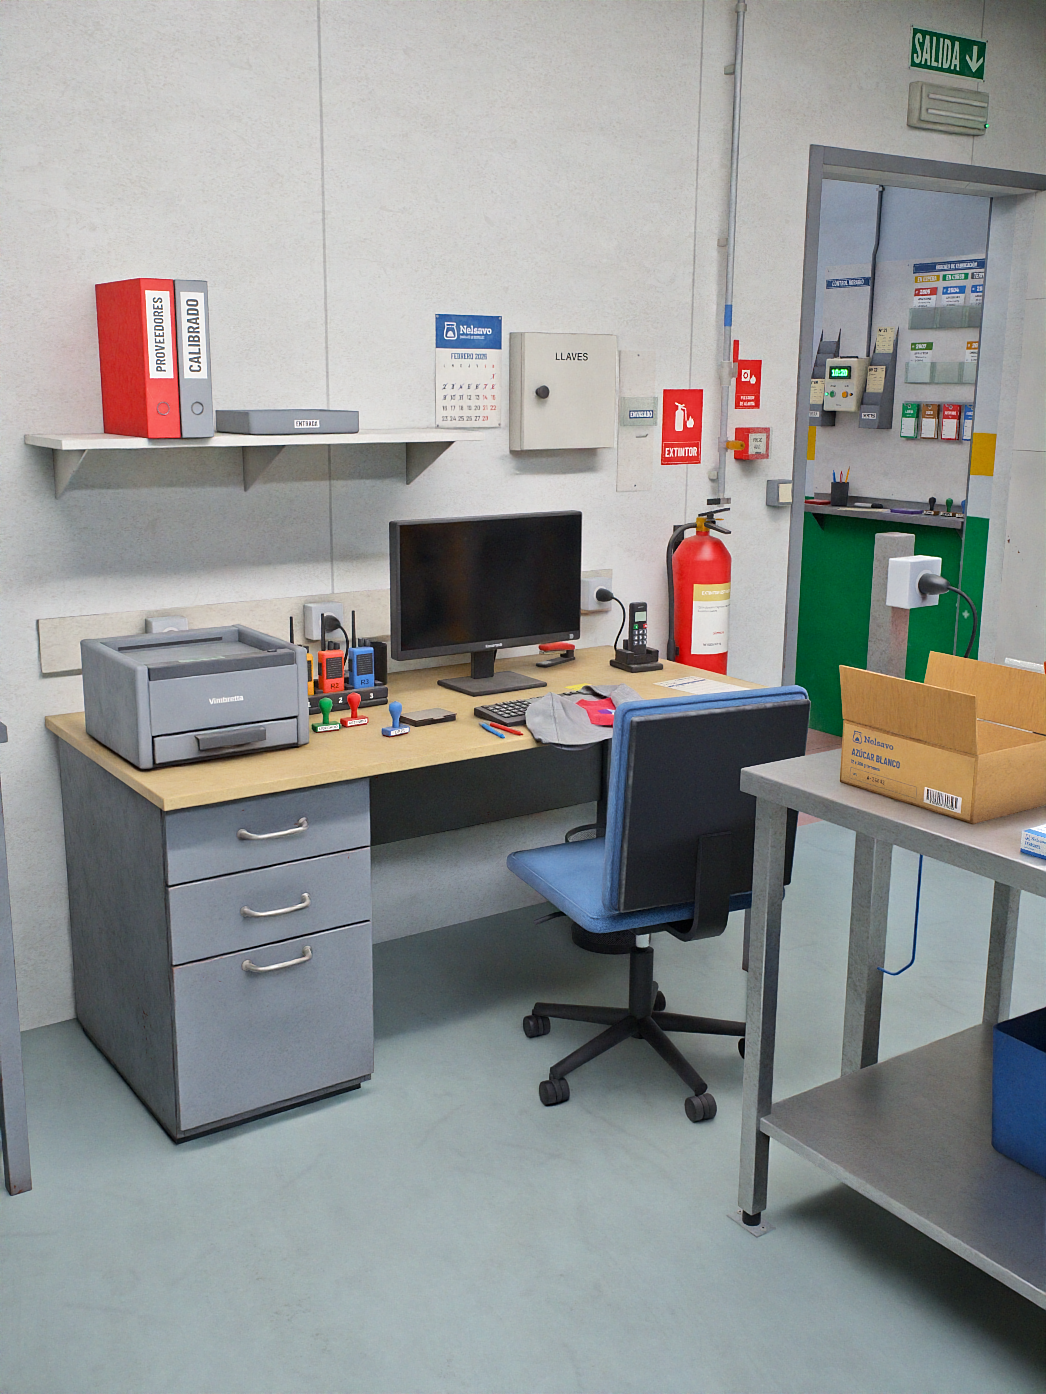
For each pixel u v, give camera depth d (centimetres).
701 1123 285.8
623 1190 262.1
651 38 369.3
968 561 510.7
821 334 573.4
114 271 303.1
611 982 351.8
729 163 391.8
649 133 374.7
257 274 321.1
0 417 295.6
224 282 317.1
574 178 364.1
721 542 396.5
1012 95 450.9
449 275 349.0
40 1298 230.9
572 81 358.3
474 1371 214.5
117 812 279.5
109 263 302.2
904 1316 227.8
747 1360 217.3
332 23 319.9
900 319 540.1
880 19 413.0
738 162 393.5
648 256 382.2
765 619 433.7
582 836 408.6
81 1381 212.0
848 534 576.6
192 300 284.8
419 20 331.7
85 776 295.0
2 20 281.6
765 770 233.0
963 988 350.0
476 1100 294.2
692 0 374.3
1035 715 216.1
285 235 323.1
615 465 389.5
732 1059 312.6
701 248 391.9
